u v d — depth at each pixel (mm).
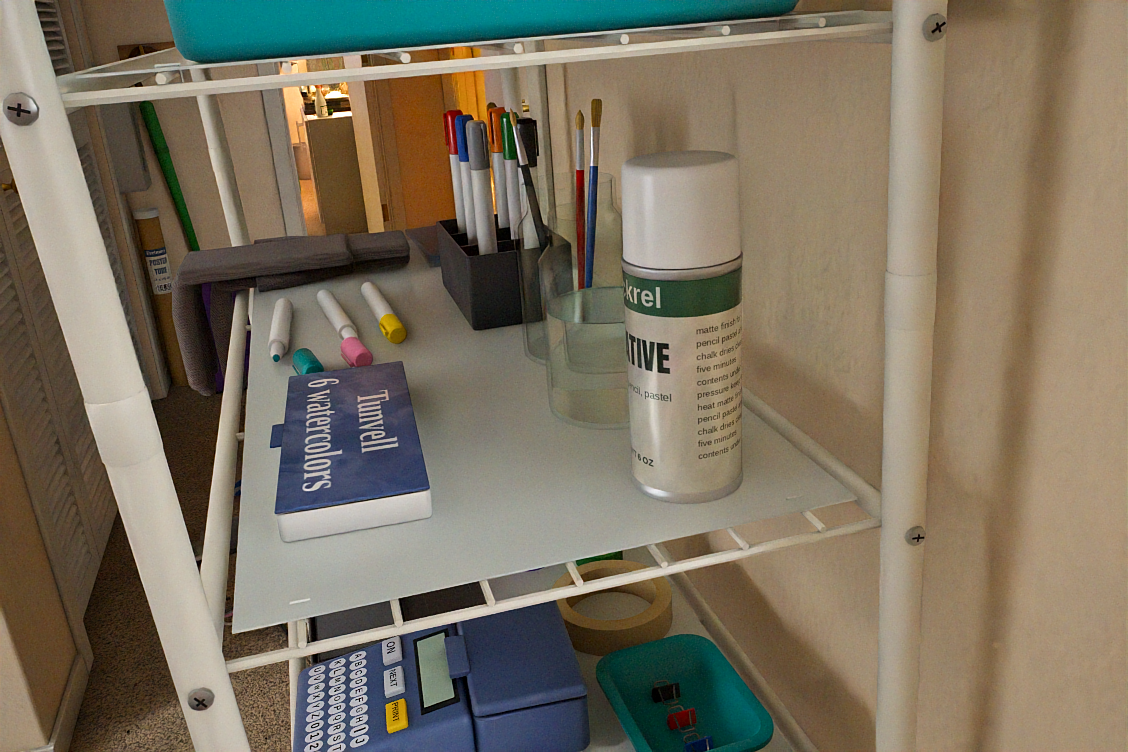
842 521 644
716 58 715
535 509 481
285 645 1995
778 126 641
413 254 1005
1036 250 432
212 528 489
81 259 311
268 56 342
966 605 525
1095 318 405
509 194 787
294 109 7816
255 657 392
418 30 347
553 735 613
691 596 786
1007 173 442
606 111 979
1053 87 407
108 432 331
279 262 894
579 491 495
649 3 363
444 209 4818
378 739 595
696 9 368
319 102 5490
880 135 532
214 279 885
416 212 4785
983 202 460
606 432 560
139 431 335
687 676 684
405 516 475
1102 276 398
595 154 659
